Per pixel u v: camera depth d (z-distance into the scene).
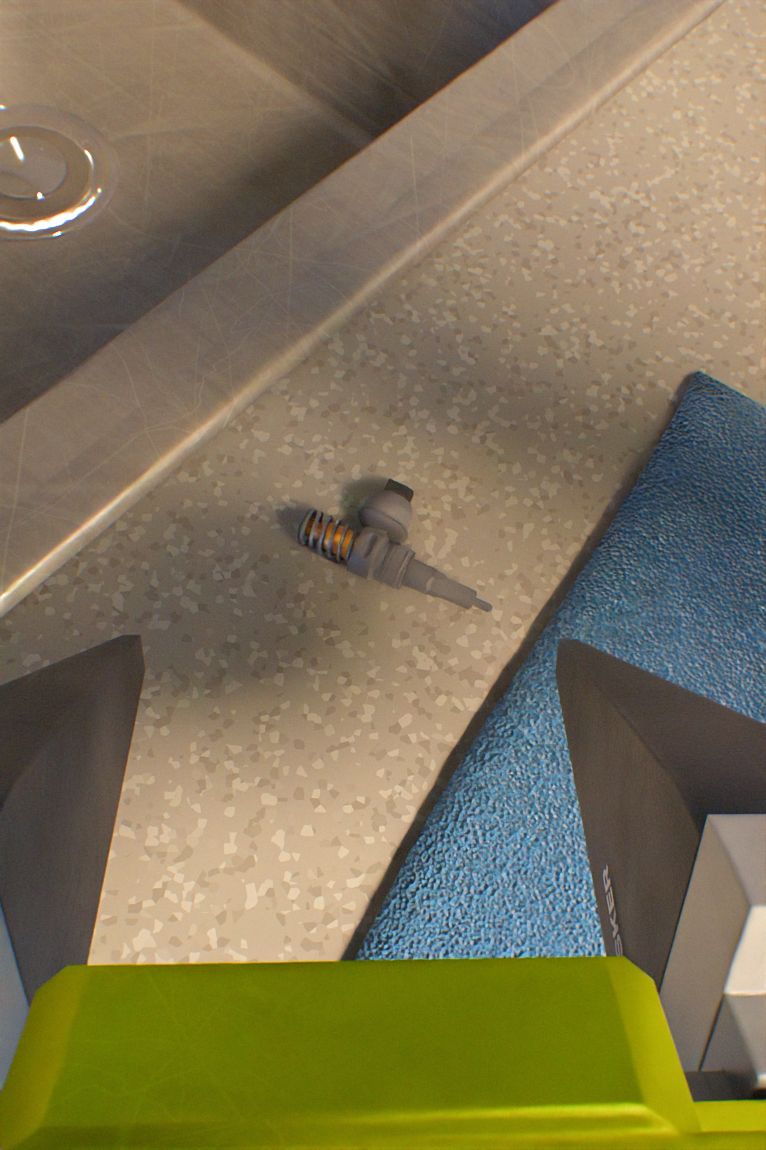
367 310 0.264
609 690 0.118
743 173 0.301
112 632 0.222
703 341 0.275
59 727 0.100
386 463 0.247
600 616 0.235
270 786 0.214
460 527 0.243
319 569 0.234
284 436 0.246
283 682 0.223
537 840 0.213
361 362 0.257
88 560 0.228
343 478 0.244
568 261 0.279
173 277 0.470
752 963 0.078
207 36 0.530
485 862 0.210
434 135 0.287
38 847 0.093
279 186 0.499
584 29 0.312
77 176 0.484
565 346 0.268
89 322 0.455
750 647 0.237
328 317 0.257
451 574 0.238
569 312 0.272
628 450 0.258
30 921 0.091
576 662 0.131
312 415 0.250
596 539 0.247
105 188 0.482
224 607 0.228
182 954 0.199
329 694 0.223
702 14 0.323
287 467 0.243
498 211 0.283
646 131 0.302
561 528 0.247
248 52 0.525
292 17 0.492
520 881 0.209
